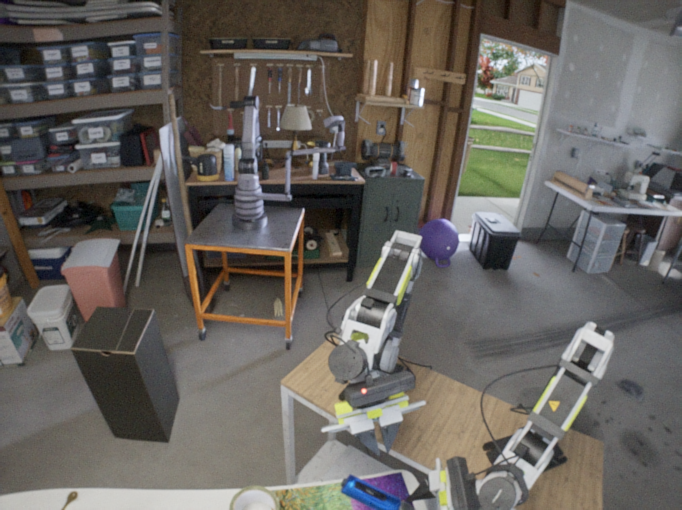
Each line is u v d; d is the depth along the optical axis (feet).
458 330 8.004
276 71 8.612
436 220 10.563
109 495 2.110
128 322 4.504
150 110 8.440
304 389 3.172
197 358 6.670
